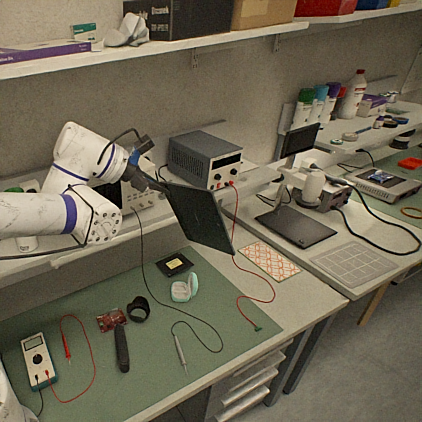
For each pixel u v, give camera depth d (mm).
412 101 1971
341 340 1862
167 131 1276
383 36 1548
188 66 1168
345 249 1274
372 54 1581
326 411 1558
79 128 703
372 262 1202
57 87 1003
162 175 1245
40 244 940
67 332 1065
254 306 1084
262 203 1612
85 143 697
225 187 1122
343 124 1519
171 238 1441
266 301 1100
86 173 725
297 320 1025
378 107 1557
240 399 1389
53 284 1263
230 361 931
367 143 1333
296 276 1183
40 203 561
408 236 1308
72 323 1094
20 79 945
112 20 973
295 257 1280
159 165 1304
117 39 750
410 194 1521
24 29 885
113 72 1057
